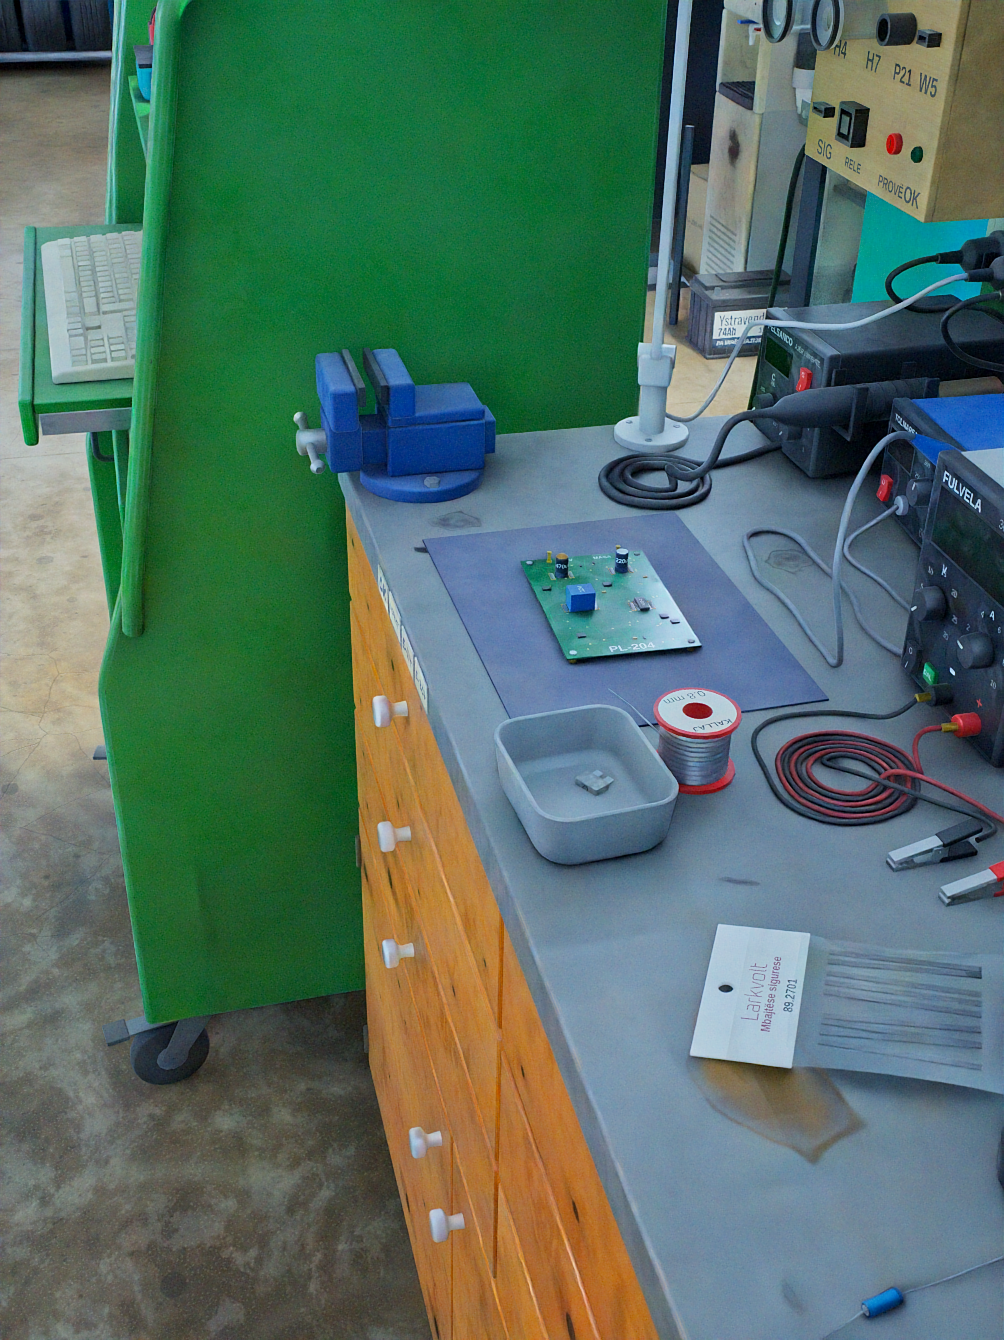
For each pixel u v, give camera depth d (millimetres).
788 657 1089
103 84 7102
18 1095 1923
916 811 940
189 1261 1722
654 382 1383
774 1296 650
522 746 958
